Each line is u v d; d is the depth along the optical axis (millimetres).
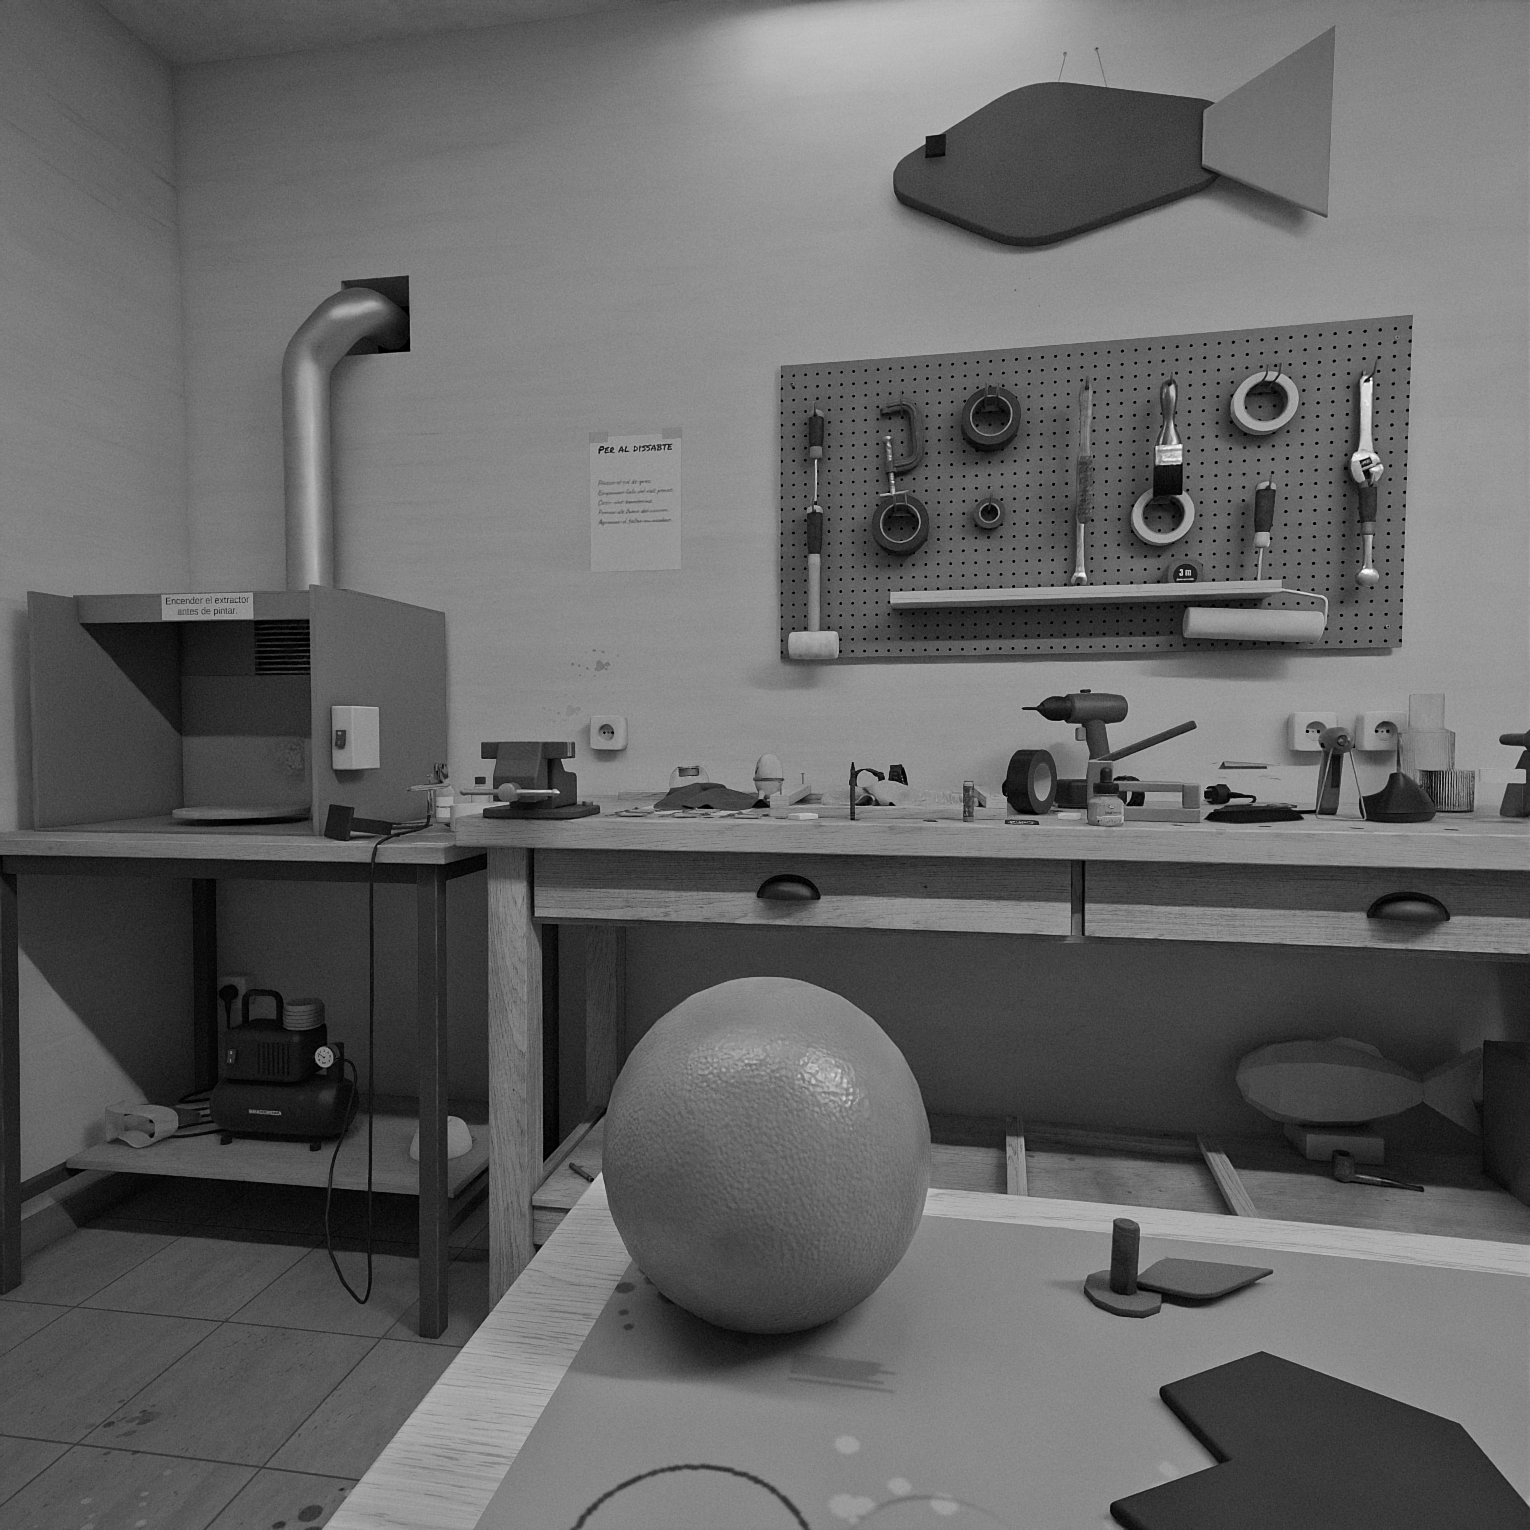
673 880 1653
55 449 2086
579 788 2276
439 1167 1731
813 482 2131
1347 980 1990
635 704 2244
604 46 2208
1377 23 1929
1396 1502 336
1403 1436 367
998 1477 352
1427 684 1946
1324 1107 1872
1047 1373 408
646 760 2244
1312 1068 1879
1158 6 1998
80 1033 2150
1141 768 2047
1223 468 1980
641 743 2245
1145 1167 1840
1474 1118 1869
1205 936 1502
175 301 2405
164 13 2235
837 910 1604
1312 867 1471
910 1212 418
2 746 1971
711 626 2206
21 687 2010
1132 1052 2069
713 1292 399
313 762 1843
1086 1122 2091
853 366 2108
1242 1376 398
